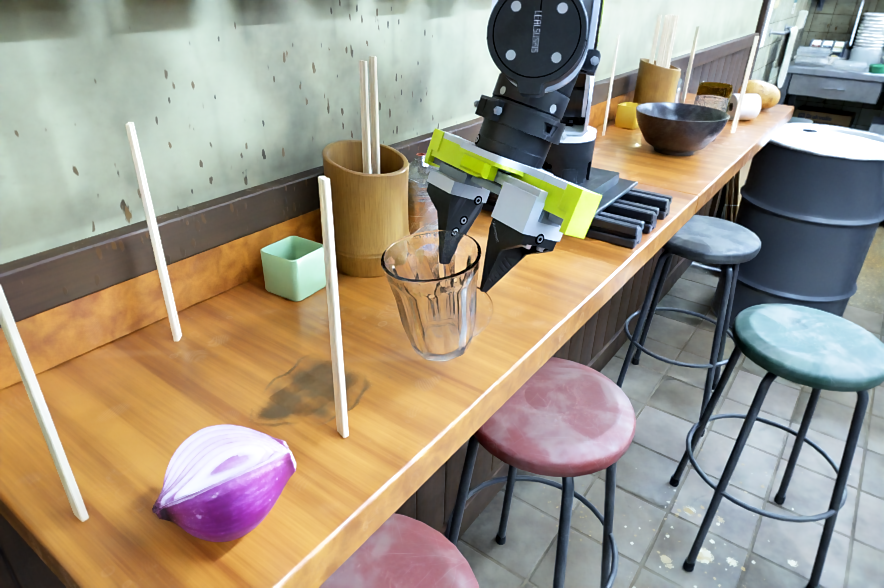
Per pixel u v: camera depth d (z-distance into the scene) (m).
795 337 1.203
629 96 1.499
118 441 0.452
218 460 0.373
